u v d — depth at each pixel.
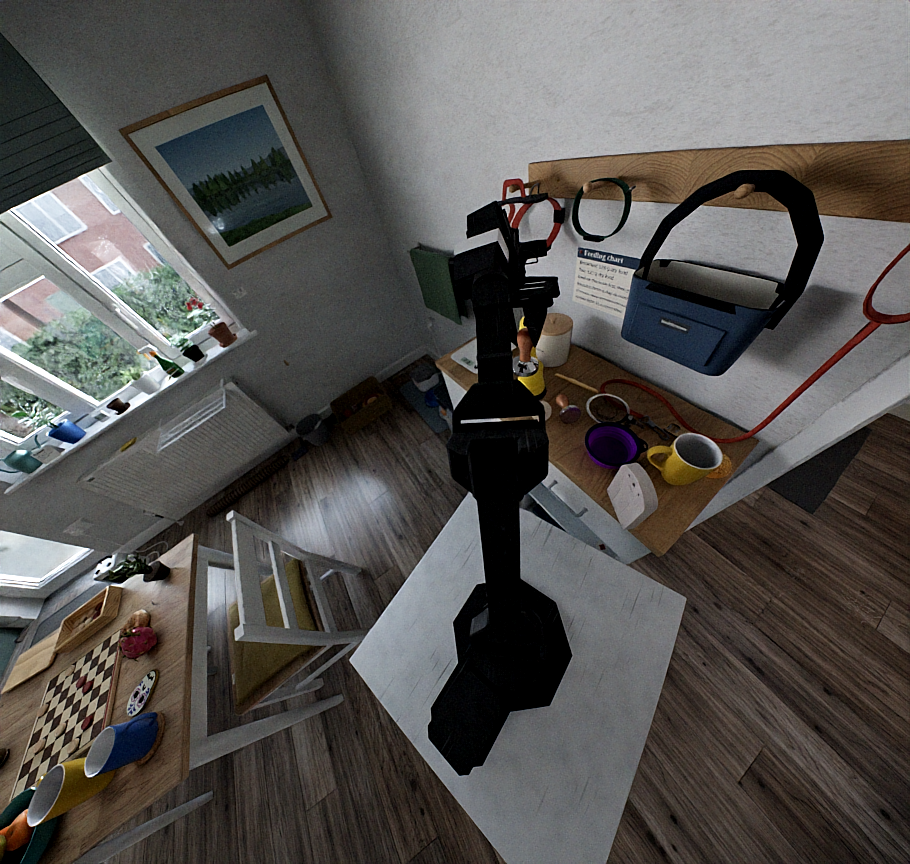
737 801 0.651
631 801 0.709
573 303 0.813
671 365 0.655
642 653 0.386
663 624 0.400
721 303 0.388
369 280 1.809
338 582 1.391
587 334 0.839
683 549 1.080
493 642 0.328
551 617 0.443
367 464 1.845
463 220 0.996
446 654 0.455
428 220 1.188
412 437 1.889
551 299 0.358
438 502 1.540
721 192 0.349
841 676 0.728
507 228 0.319
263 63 0.968
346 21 0.807
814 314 0.383
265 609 0.895
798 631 0.821
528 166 0.635
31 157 0.767
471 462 0.229
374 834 0.793
